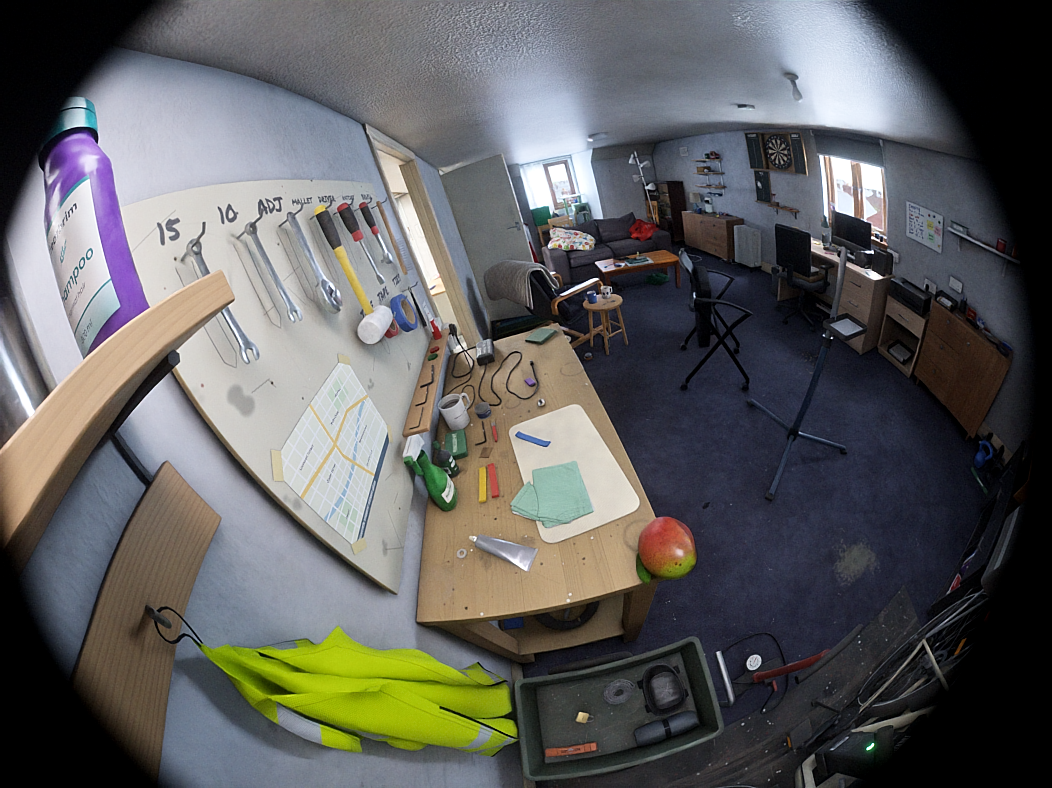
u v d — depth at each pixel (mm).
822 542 914
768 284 3020
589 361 2743
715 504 1364
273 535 312
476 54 619
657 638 966
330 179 652
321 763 142
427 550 691
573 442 848
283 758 105
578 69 877
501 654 857
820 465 1218
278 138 414
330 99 584
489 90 1001
